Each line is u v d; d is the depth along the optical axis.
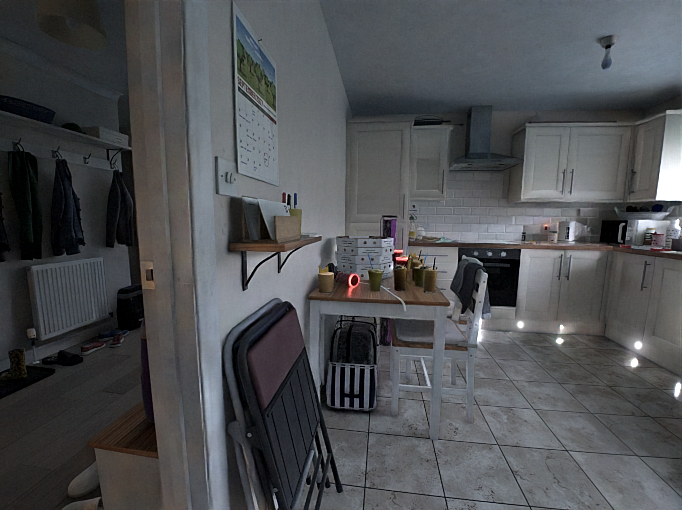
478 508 1.107
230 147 0.723
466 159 2.842
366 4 1.633
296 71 1.235
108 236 2.775
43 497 1.106
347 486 1.204
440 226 3.437
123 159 3.903
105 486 0.881
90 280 2.580
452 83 2.574
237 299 0.783
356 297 1.436
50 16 1.455
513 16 1.698
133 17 0.539
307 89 1.420
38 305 2.169
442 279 2.944
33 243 2.099
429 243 2.896
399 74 2.434
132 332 2.816
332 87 2.090
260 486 0.730
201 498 0.663
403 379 2.046
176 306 0.605
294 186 1.262
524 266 2.818
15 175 1.997
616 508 1.092
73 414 1.605
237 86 0.729
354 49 2.081
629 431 1.513
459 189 3.358
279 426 0.788
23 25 1.768
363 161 2.908
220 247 0.693
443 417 1.645
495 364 2.268
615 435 1.488
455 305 1.904
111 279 2.868
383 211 2.944
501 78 2.458
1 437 1.407
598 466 1.293
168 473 0.667
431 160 3.061
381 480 1.234
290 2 1.126
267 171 0.936
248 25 0.777
